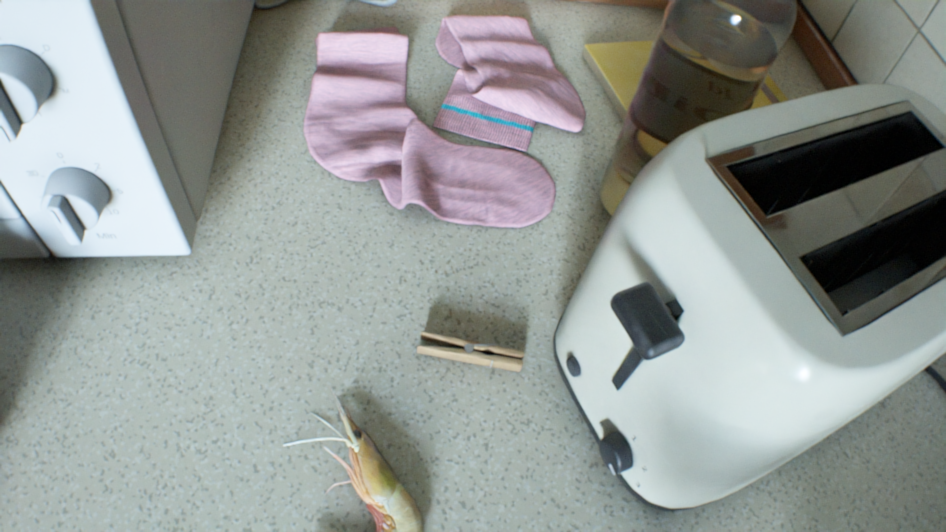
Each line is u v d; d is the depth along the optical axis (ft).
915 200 0.949
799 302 0.802
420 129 1.670
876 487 1.302
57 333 1.306
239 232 1.517
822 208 0.905
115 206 1.231
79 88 0.965
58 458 1.151
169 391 1.269
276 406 1.282
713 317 0.848
